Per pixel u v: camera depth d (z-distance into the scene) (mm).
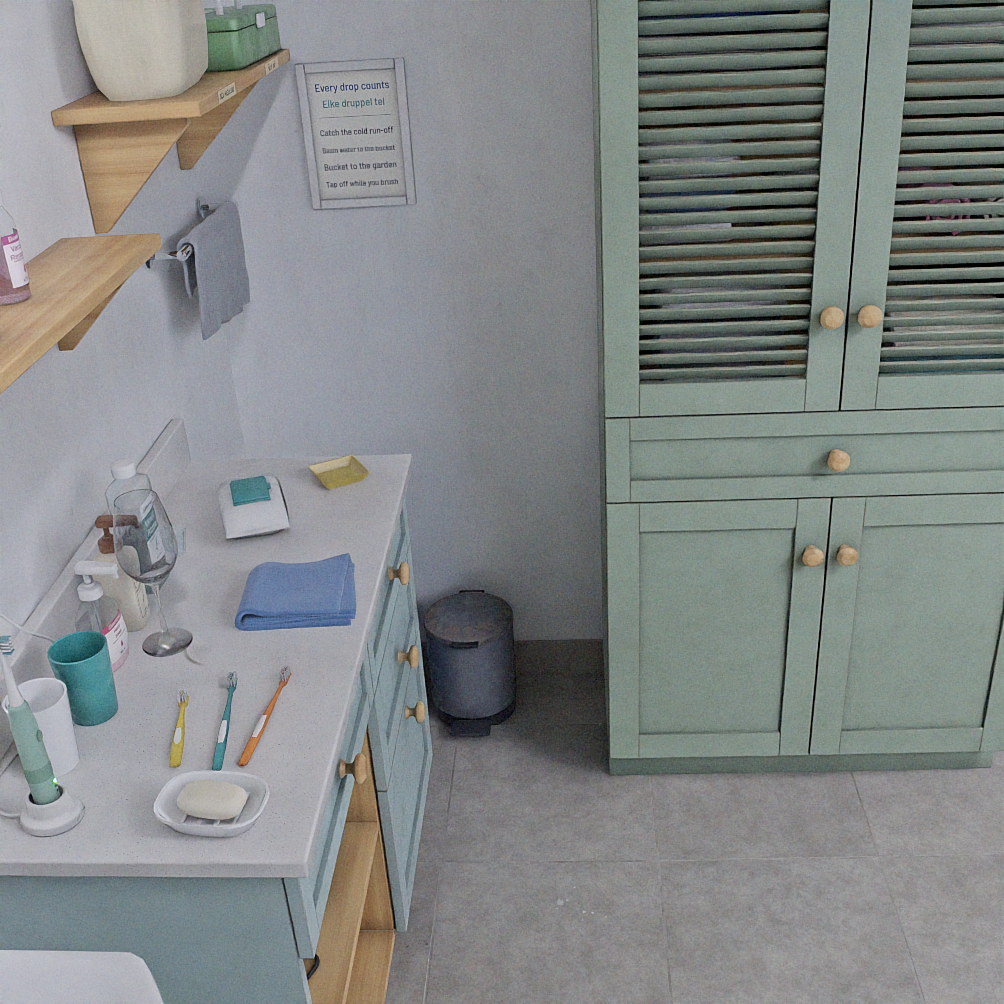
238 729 1448
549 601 2760
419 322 2449
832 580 2186
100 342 1818
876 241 1882
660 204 1882
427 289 2414
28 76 1585
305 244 2380
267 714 1461
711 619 2249
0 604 1478
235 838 1278
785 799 2419
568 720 2692
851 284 1918
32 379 1584
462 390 2517
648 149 1835
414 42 2185
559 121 2242
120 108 1639
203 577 1782
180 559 1835
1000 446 2050
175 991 1377
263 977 1357
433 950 2122
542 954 2100
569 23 2157
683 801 2432
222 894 1295
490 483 2620
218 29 1887
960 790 2409
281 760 1391
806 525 2134
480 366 2489
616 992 2018
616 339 1982
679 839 2336
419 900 2231
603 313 1963
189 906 1307
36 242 1603
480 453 2586
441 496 2641
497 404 2528
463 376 2501
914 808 2371
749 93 1788
